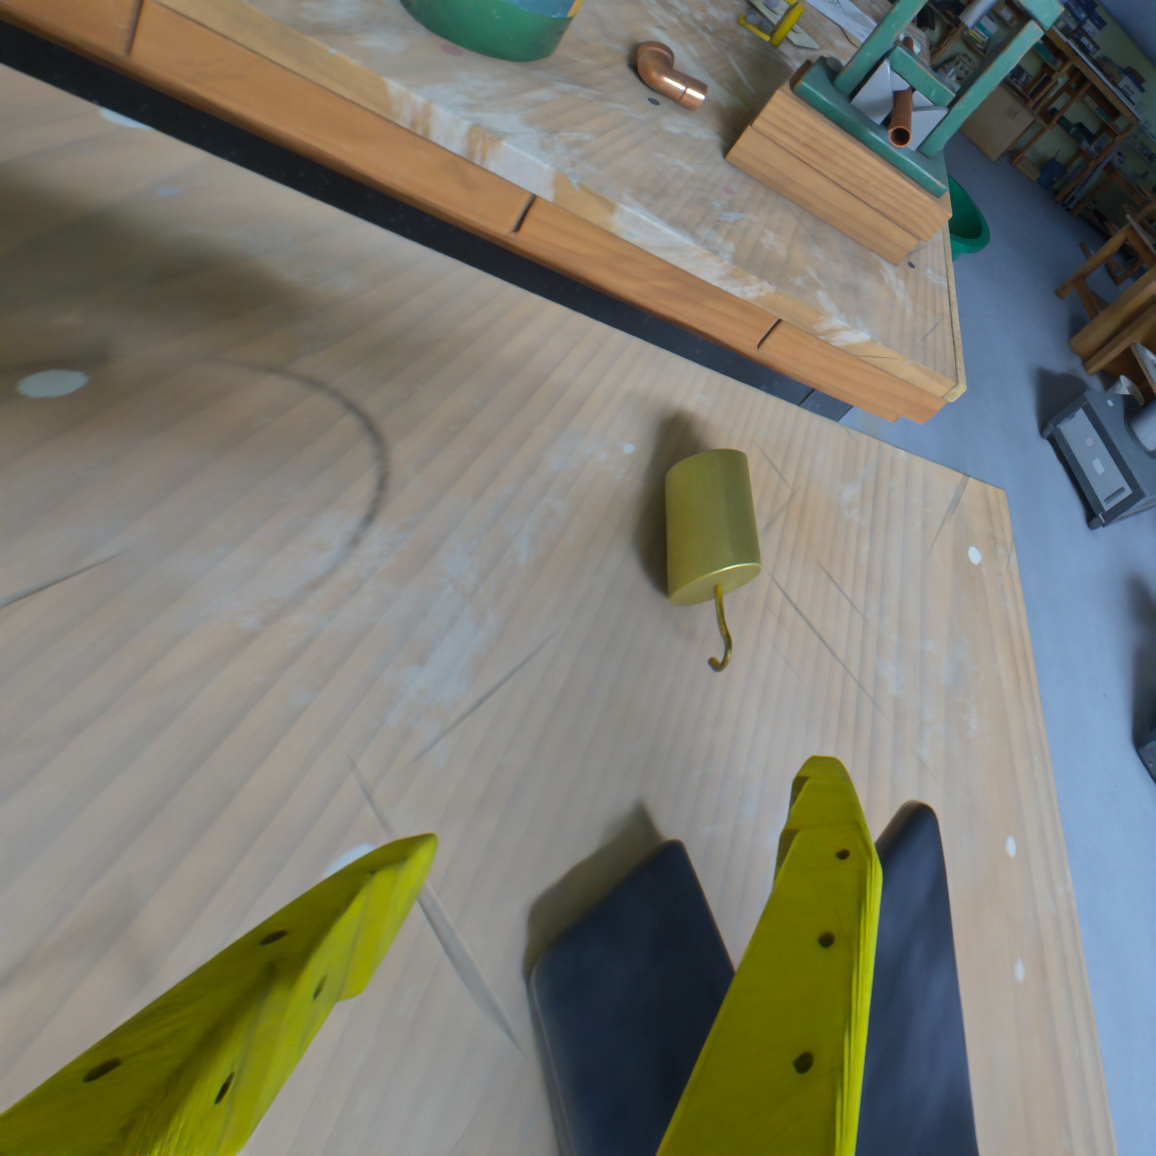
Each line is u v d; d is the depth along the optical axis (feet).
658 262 1.003
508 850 0.340
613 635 0.462
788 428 0.772
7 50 0.760
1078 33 18.413
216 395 0.387
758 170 1.297
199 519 0.343
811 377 1.345
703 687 0.482
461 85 0.844
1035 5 1.350
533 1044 0.297
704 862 0.401
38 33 0.707
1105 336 10.330
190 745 0.287
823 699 0.547
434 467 0.453
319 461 0.403
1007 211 14.692
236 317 0.424
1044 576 5.119
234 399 0.392
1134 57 21.001
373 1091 0.257
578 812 0.374
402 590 0.389
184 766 0.281
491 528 0.453
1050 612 4.817
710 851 0.408
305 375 0.432
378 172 0.815
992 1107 0.411
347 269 0.506
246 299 0.436
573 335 0.632
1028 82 18.729
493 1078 0.281
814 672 0.560
